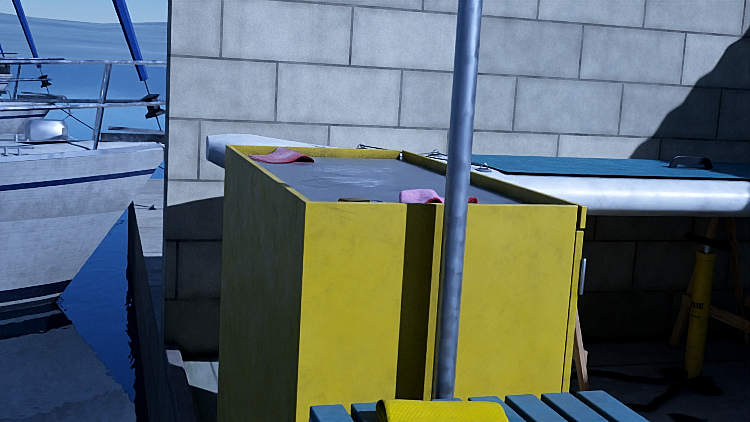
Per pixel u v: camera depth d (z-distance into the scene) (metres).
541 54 3.867
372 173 2.317
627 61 3.989
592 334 4.162
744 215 3.293
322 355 1.611
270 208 1.885
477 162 3.334
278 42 3.540
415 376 1.670
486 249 1.670
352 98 3.661
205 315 3.630
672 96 4.083
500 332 1.706
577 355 3.183
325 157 2.671
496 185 2.085
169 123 3.471
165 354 3.486
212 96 3.501
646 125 4.068
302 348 1.598
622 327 4.203
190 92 3.474
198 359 3.611
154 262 5.524
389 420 1.422
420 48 3.709
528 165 3.336
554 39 3.873
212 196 3.562
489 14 3.771
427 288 1.648
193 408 2.945
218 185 3.562
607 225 4.093
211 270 3.608
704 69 4.108
